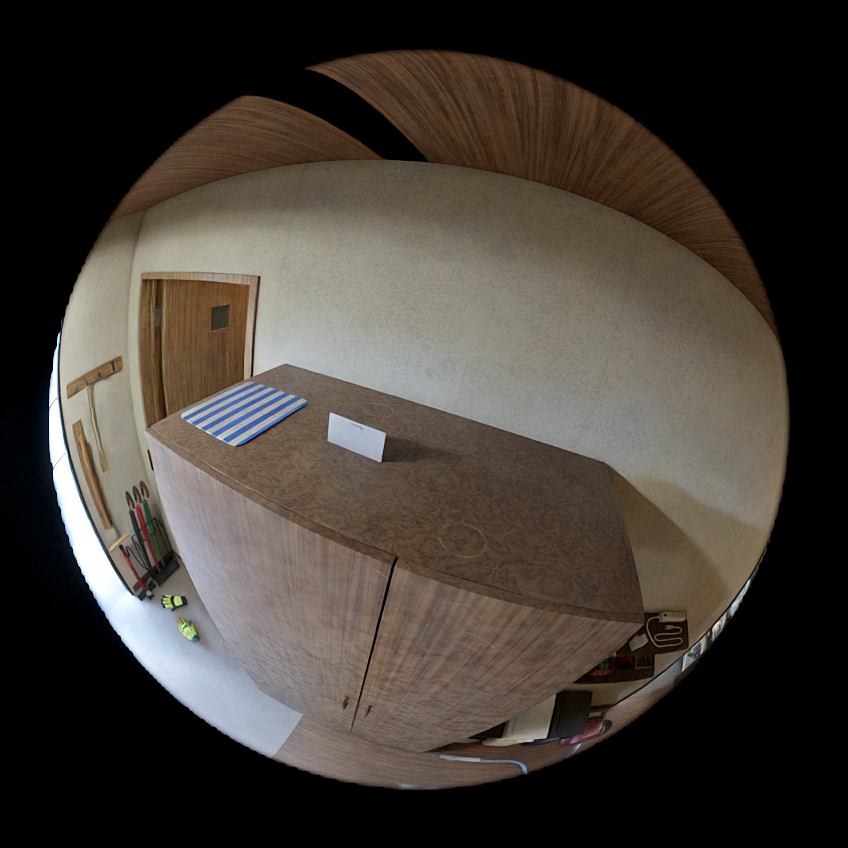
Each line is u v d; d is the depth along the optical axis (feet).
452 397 2.917
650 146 0.661
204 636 4.930
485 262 2.428
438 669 1.678
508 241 2.311
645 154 0.793
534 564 1.509
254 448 1.894
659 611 3.093
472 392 2.850
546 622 1.282
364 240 2.614
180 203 2.928
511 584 1.375
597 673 2.970
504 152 1.613
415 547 1.500
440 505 1.816
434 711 2.072
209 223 2.935
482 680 1.628
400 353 2.906
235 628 2.539
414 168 2.252
